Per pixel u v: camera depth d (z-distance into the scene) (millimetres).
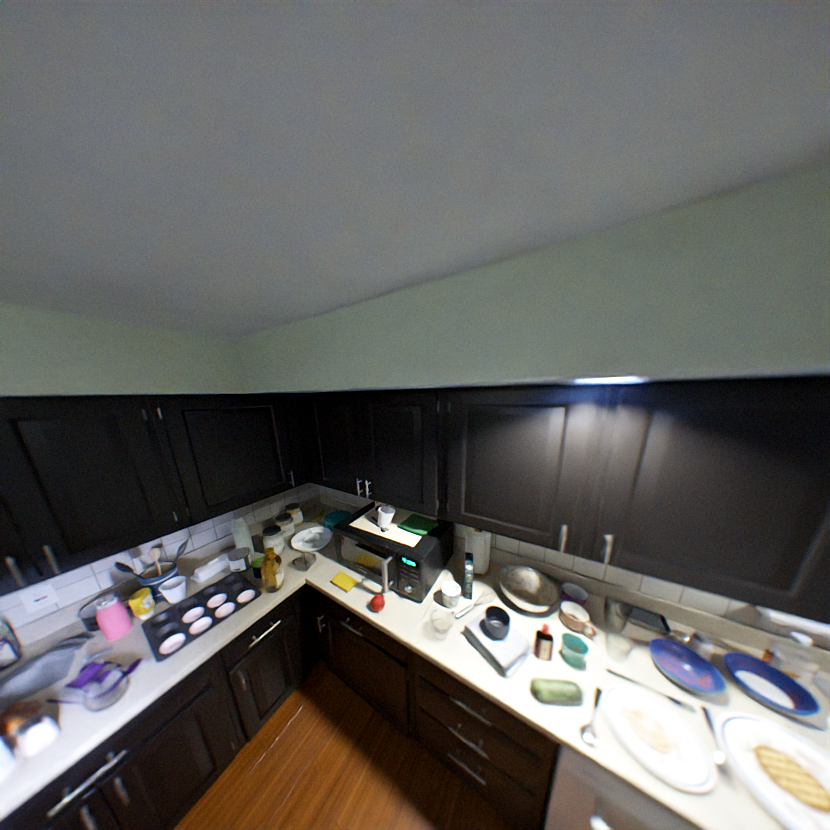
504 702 705
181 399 968
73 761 624
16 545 694
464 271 514
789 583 564
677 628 907
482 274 498
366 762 1052
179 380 932
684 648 793
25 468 693
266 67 189
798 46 184
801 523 532
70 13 160
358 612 1012
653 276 374
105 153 251
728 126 239
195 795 891
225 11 161
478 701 779
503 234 396
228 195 307
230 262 459
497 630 814
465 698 808
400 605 1033
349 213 342
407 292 593
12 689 759
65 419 747
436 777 1007
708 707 681
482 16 166
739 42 181
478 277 503
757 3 163
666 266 365
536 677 733
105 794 690
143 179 282
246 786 995
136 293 583
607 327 415
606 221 371
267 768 1042
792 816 496
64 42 173
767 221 311
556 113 225
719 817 507
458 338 553
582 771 633
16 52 177
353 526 1243
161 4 157
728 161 277
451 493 988
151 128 229
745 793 536
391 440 1095
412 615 985
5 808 546
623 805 594
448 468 970
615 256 391
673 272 362
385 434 1105
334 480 1392
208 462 1070
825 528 516
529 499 830
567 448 734
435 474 1008
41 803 596
